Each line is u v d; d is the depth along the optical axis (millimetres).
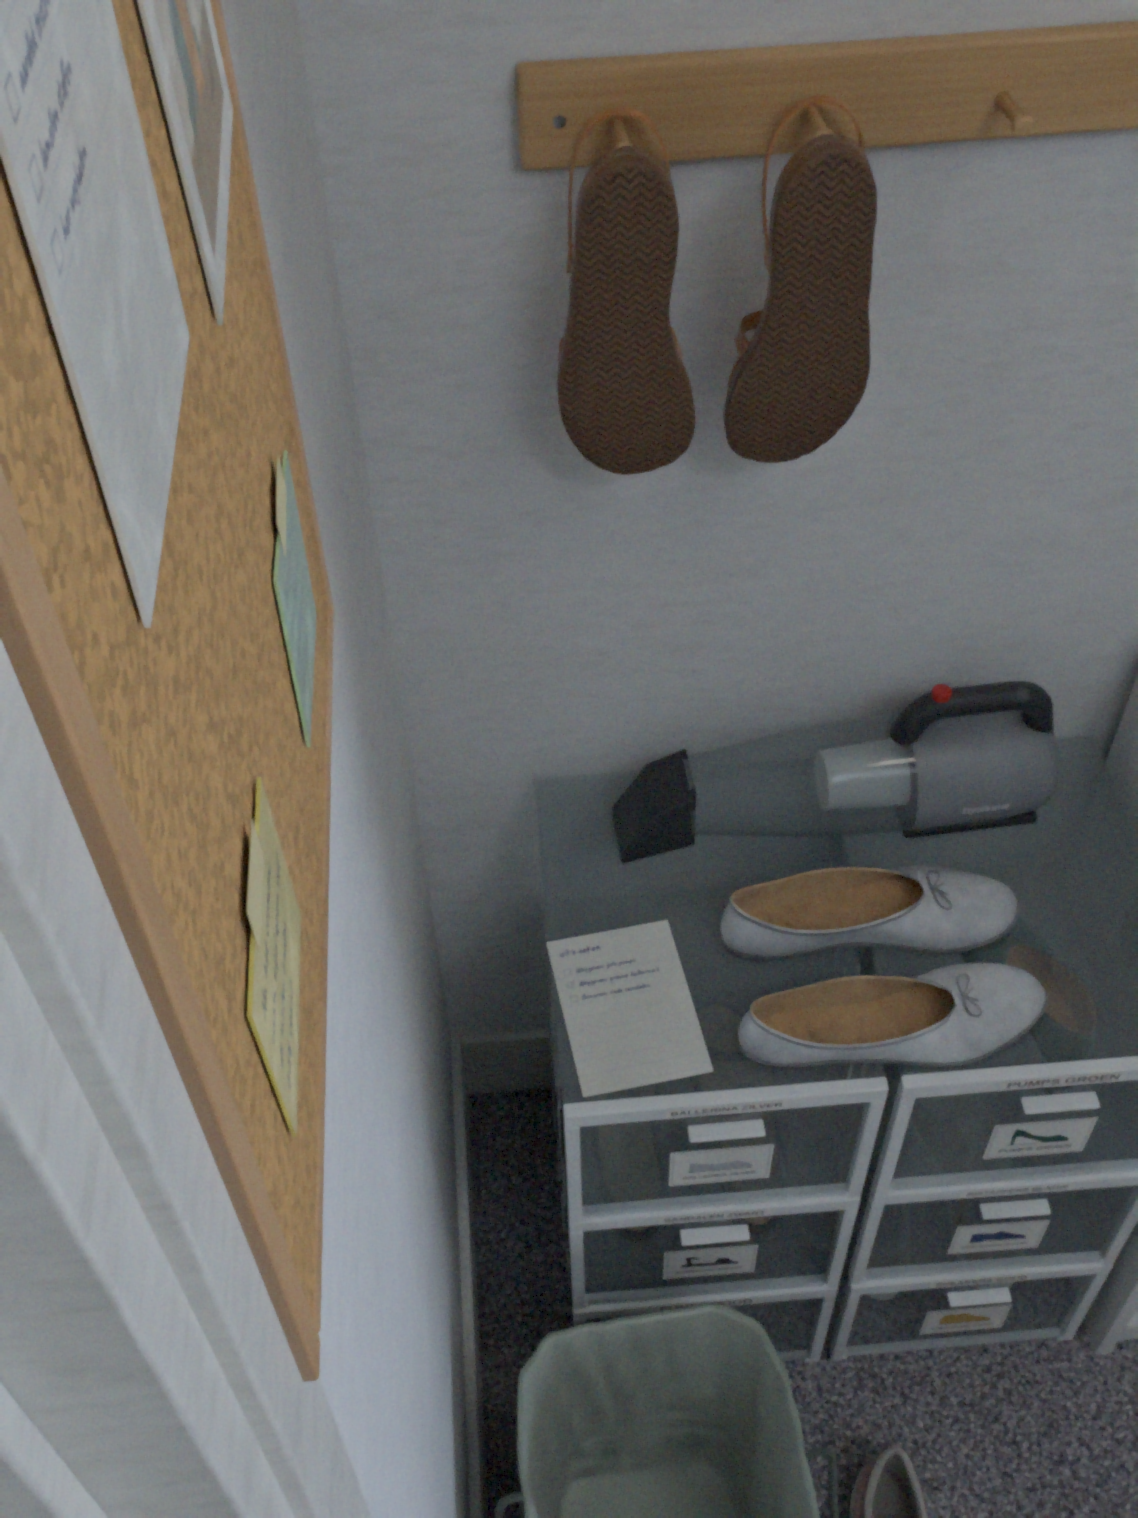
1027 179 1060
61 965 266
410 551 1257
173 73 401
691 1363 1450
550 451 1195
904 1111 1281
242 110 659
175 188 404
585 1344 1402
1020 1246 1499
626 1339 1411
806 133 1004
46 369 268
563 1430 1516
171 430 359
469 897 1613
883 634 1375
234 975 398
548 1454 1495
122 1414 356
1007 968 1292
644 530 1262
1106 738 1508
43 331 268
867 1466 1558
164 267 367
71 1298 309
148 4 375
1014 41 973
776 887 1338
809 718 1450
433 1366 1174
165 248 370
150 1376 342
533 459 1199
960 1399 1655
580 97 974
